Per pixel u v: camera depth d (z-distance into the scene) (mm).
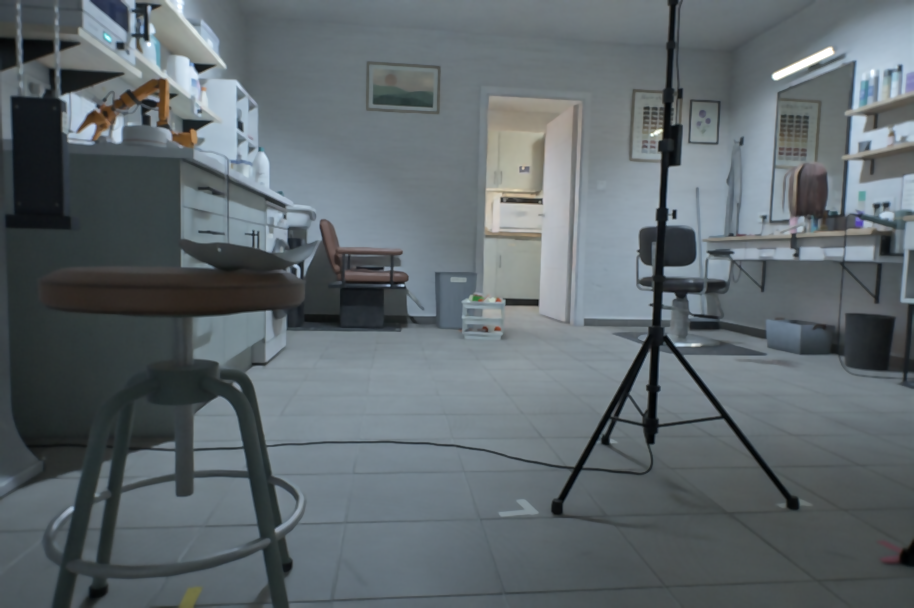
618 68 5258
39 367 1822
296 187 5019
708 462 1783
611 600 1045
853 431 2163
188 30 2938
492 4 4515
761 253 4293
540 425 2130
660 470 1705
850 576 1148
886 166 3674
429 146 5121
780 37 4708
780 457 1848
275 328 3333
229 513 1350
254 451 834
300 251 901
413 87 5058
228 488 1492
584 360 3538
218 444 1828
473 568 1140
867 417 2370
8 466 1455
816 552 1241
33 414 1830
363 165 5069
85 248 1810
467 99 5127
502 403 2438
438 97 5075
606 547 1238
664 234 1538
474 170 5181
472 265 5245
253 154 4213
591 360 3545
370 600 1025
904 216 3176
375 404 2365
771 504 1483
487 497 1479
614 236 5374
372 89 5020
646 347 1537
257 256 808
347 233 5098
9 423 1522
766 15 4580
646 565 1173
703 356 3811
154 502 1398
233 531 1265
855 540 1300
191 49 3216
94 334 1832
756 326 4949
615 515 1395
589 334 4786
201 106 3171
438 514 1375
